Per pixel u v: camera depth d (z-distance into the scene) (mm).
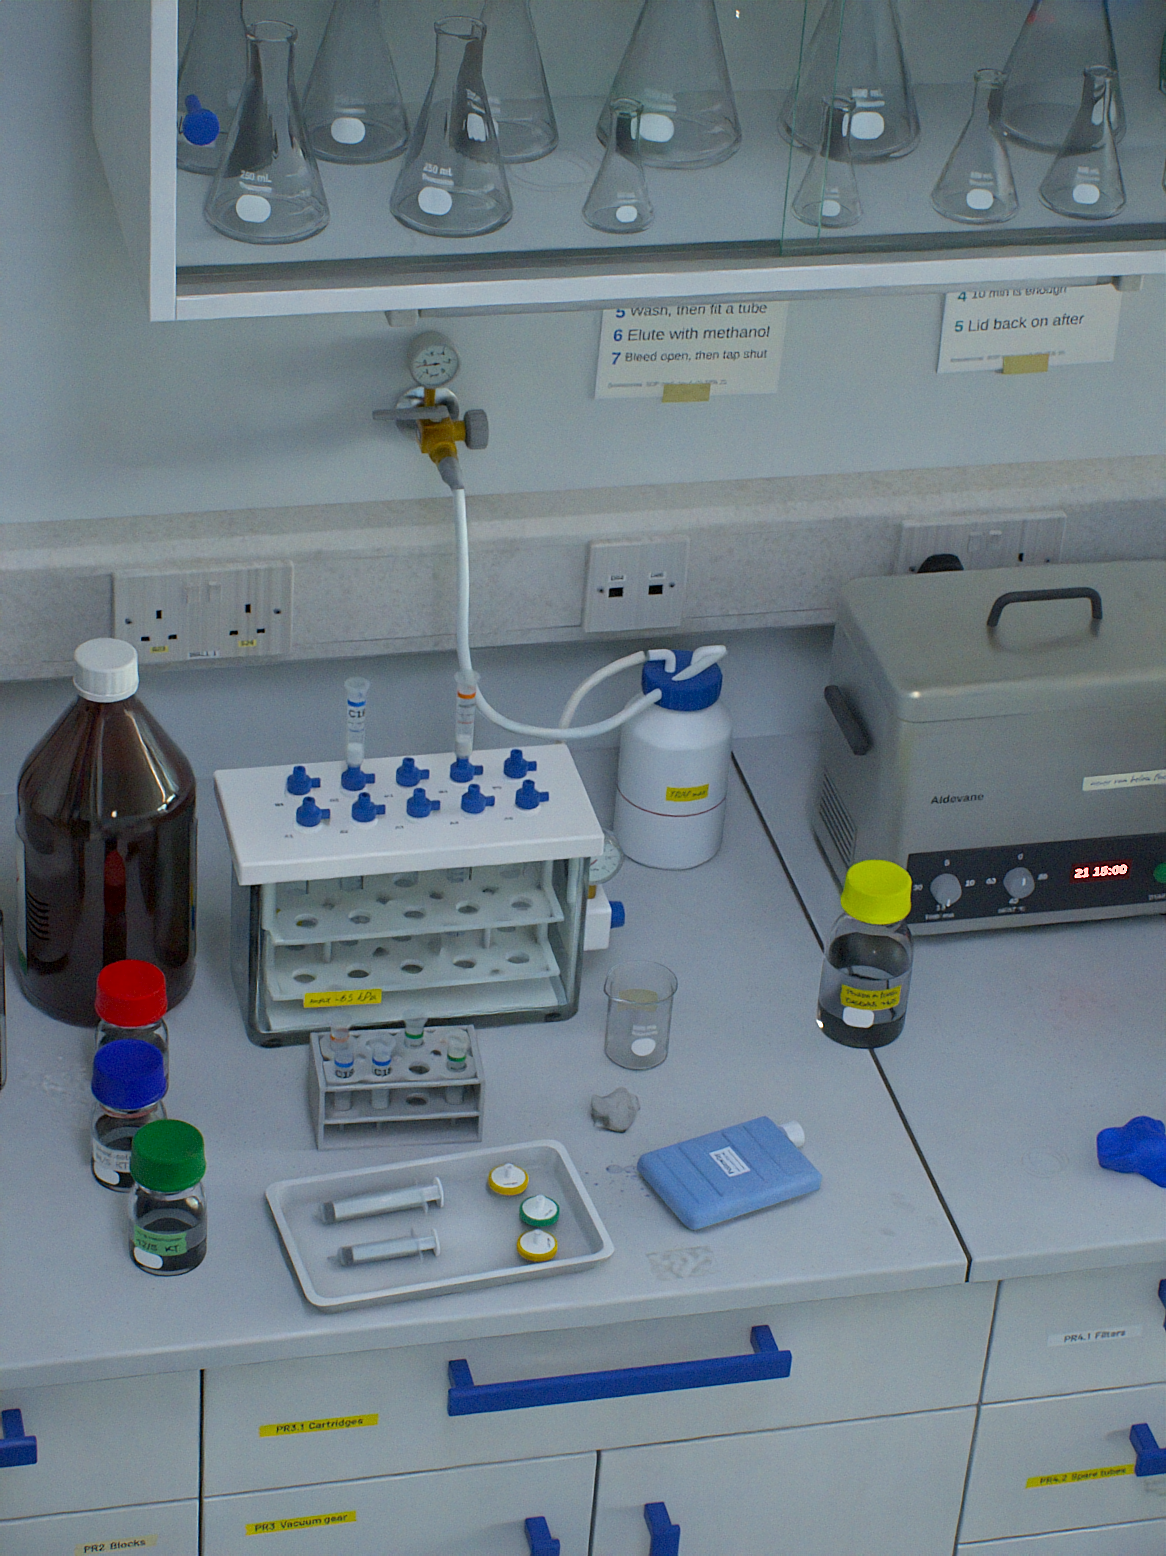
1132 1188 2876
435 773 2940
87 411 3029
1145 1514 3043
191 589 3063
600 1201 2823
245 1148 2846
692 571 3183
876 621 3045
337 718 3248
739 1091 2942
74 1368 2650
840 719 3067
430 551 3111
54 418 3025
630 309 3091
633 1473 2880
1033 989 3077
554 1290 2738
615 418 3147
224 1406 2744
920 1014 3039
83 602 3062
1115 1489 3018
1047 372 3221
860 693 3055
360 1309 2707
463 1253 2761
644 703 3093
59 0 2831
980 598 3085
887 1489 2956
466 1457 2830
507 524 3124
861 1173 2870
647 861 3173
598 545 3136
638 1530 2916
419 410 3056
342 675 3225
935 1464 2953
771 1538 2956
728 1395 2858
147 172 2589
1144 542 3275
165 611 3073
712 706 3124
